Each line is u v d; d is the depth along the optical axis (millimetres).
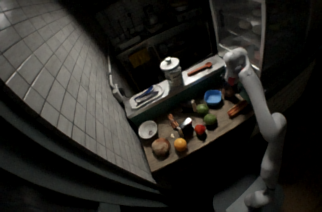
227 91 768
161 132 835
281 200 599
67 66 435
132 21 1678
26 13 259
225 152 1281
